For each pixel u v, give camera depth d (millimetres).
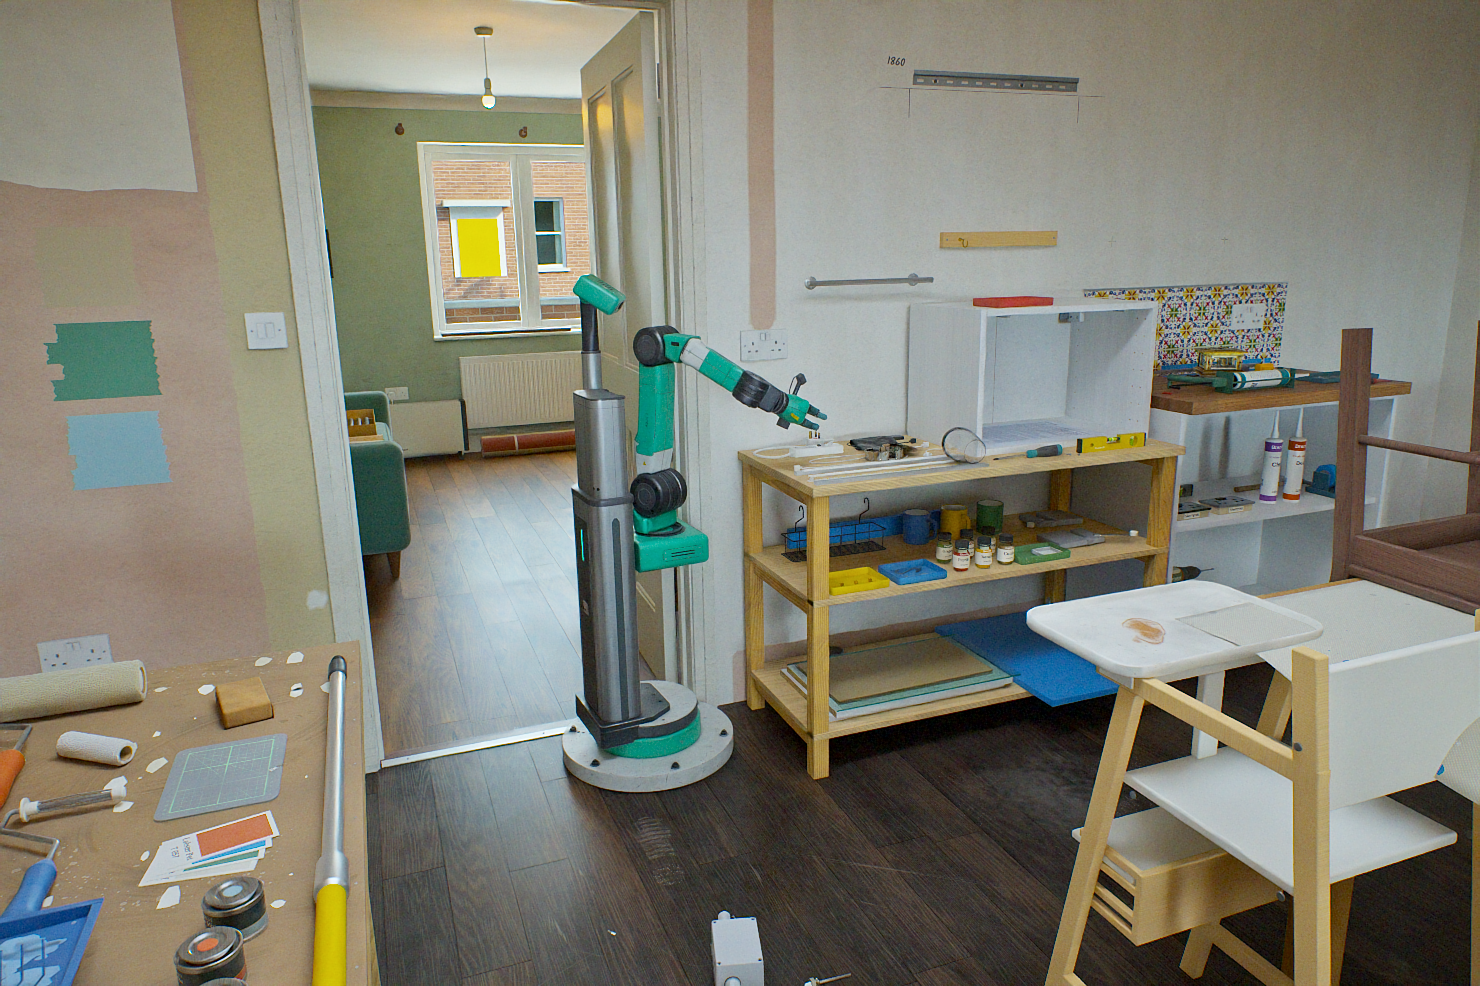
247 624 2500
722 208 2715
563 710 3029
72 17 2114
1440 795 2478
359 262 6527
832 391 2955
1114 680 1508
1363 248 3611
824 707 2568
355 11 4217
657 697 2742
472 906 2126
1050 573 3337
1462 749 1299
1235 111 3273
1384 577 1781
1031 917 2057
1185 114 3203
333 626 2564
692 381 2779
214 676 1526
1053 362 3167
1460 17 3543
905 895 2134
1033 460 2656
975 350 2664
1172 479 2834
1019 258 3092
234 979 822
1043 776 2601
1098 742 2772
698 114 2620
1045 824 2385
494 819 2452
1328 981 1225
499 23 4485
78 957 849
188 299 2302
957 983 1877
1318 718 1184
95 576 2354
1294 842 1231
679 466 2884
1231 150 3301
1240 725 1308
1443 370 3895
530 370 6981
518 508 5448
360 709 1405
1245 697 3028
